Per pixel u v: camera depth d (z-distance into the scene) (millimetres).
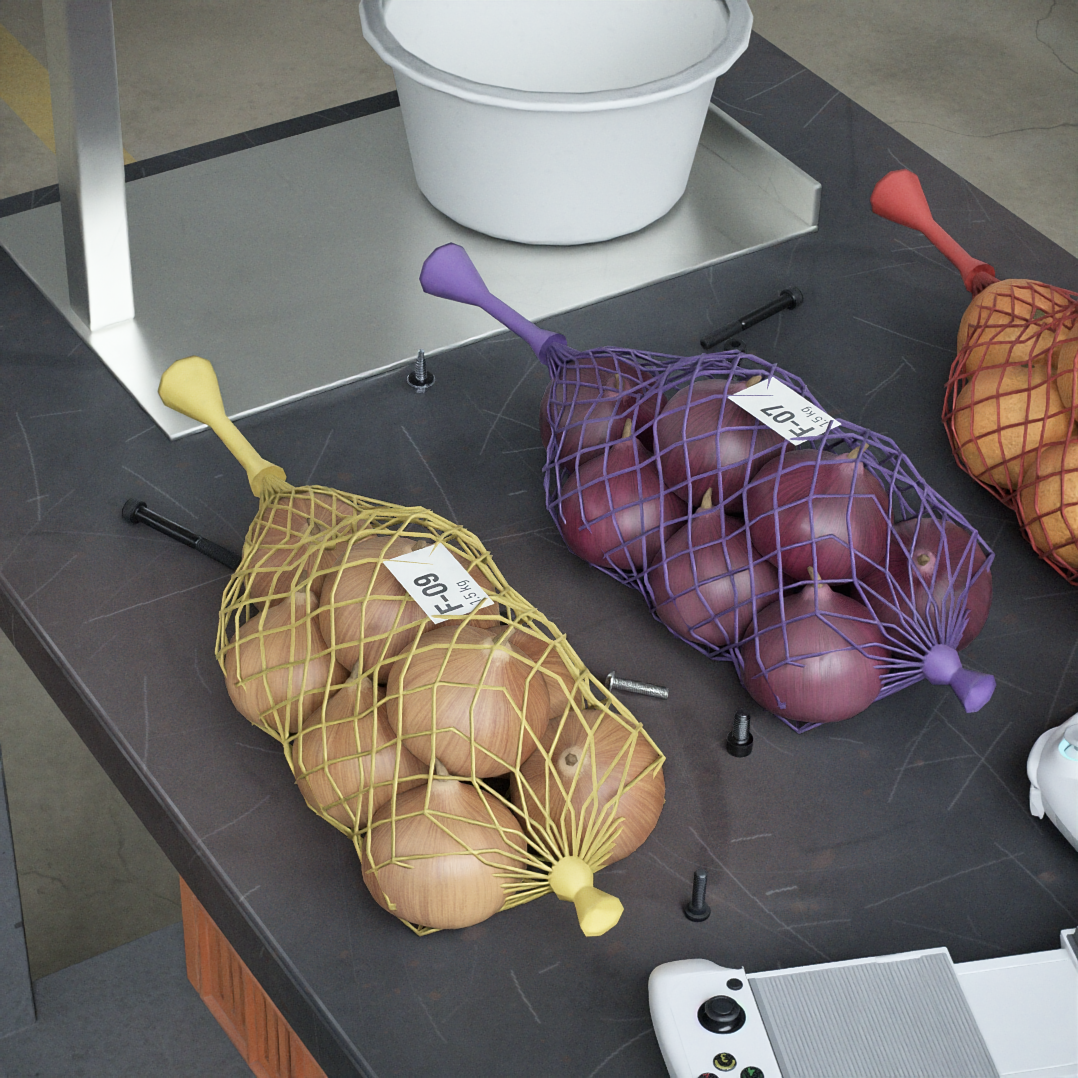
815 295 1652
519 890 1204
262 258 1661
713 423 1365
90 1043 2024
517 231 1668
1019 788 1315
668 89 1593
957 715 1355
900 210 1615
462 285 1533
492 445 1523
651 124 1625
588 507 1396
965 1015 1165
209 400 1437
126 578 1422
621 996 1203
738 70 1873
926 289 1661
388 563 1245
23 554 1436
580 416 1453
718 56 1626
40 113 3448
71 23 1473
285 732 1265
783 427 1336
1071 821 1259
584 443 1454
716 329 1620
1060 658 1392
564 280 1650
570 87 1799
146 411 1535
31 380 1560
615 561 1402
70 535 1449
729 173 1755
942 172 1772
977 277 1558
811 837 1285
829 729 1345
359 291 1635
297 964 1213
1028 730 1348
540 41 1785
